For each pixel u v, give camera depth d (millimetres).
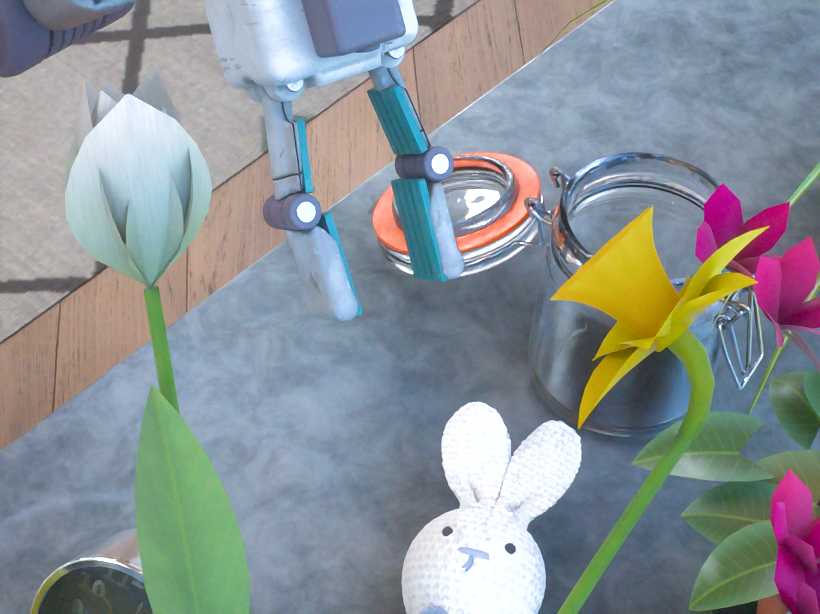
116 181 473
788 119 1132
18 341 2138
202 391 965
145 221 477
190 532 499
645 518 931
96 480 924
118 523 908
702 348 480
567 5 2596
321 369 980
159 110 473
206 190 489
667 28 1180
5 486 917
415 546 854
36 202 2275
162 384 504
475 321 1009
